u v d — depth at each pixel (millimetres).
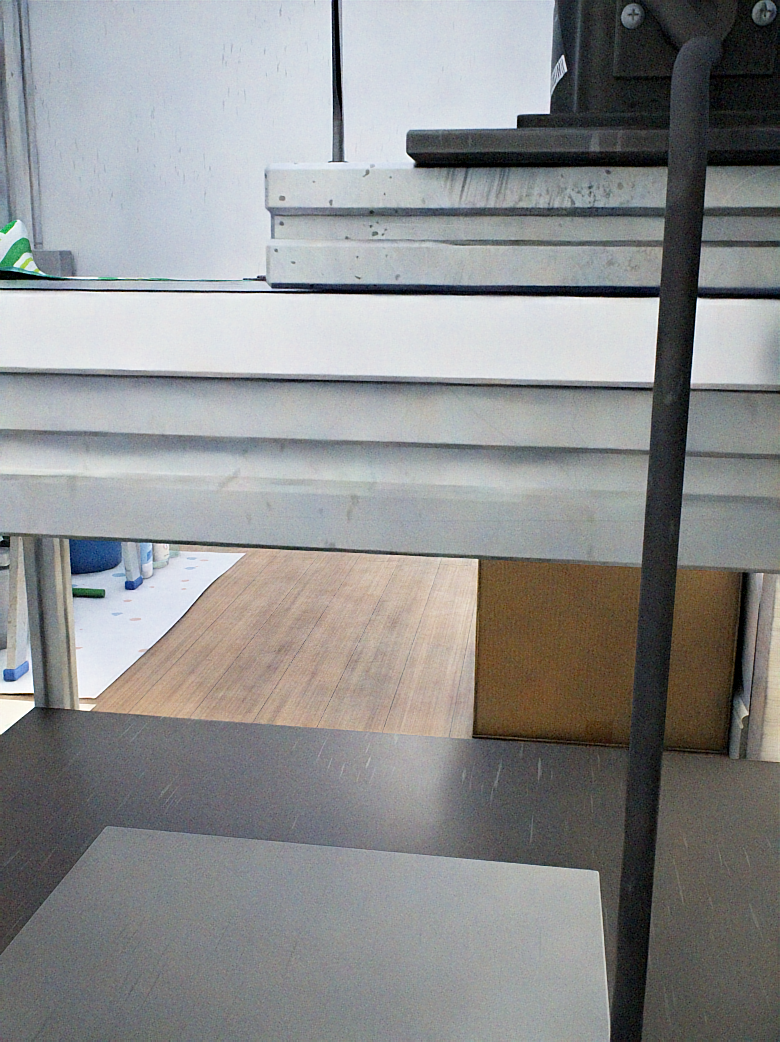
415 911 766
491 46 1234
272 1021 652
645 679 201
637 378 239
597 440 254
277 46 1274
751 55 230
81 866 821
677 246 183
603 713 1877
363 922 753
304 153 1299
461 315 242
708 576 1795
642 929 214
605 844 1116
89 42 1303
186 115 1308
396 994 677
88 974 694
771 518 252
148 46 1294
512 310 240
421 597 2765
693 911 999
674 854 1098
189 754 1317
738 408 247
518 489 267
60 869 1059
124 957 711
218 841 859
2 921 973
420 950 722
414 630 2505
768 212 239
